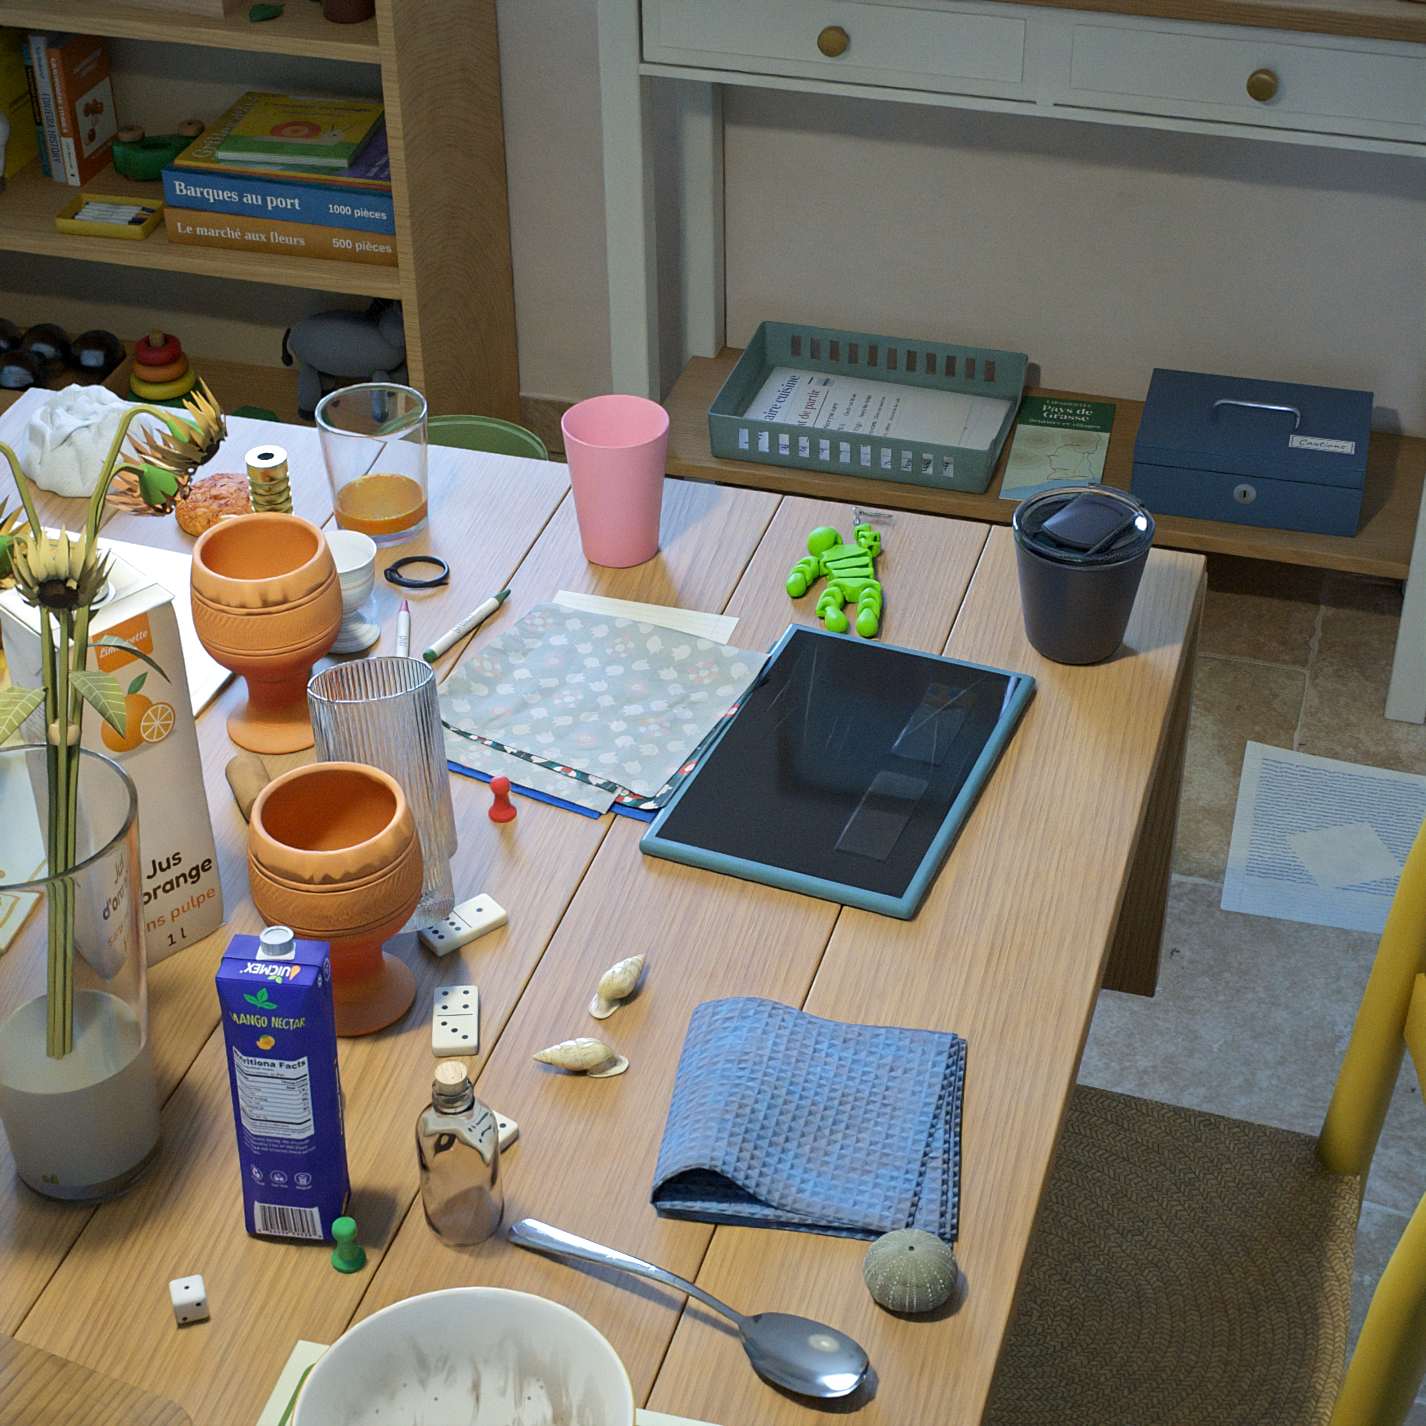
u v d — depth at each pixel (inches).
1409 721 112.96
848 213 120.81
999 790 60.58
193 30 111.16
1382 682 115.64
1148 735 62.29
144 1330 47.54
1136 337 120.22
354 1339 43.60
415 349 117.22
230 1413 45.97
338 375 128.20
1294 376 119.05
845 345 122.07
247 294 132.23
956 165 117.85
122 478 48.36
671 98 120.02
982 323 122.11
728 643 65.68
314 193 115.80
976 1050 53.41
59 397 73.32
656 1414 45.63
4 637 52.24
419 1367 44.44
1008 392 120.93
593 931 56.61
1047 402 120.43
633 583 68.00
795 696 63.08
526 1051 53.53
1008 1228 49.39
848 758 61.00
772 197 121.47
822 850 58.20
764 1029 52.74
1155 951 77.32
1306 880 104.37
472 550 69.41
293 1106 47.25
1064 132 115.43
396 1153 51.17
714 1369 46.68
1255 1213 66.27
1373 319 116.31
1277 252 115.80
